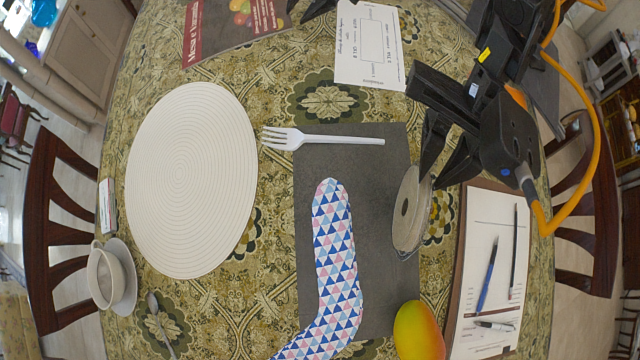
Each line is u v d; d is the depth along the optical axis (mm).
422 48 466
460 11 465
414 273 374
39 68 481
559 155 1270
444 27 484
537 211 90
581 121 395
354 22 470
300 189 397
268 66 444
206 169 398
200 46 448
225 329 349
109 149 401
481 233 374
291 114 425
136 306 343
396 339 302
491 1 153
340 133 418
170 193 387
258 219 388
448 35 480
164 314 346
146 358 321
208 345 341
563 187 472
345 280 367
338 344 345
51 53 558
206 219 381
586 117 374
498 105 124
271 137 416
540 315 351
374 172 406
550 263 372
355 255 377
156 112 419
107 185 366
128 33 1331
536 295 362
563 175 1238
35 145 262
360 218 391
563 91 1416
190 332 343
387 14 479
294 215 389
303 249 379
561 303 1035
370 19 474
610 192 291
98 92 1072
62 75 691
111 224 352
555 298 1047
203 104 423
